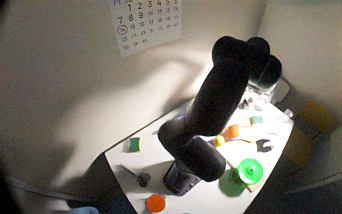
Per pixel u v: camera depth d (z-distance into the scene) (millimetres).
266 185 1147
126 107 595
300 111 1160
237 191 556
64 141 375
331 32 722
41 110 253
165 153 665
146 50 510
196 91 1037
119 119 597
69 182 463
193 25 614
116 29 361
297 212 885
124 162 579
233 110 294
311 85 1048
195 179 540
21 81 166
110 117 544
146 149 661
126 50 438
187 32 616
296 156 985
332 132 976
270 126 880
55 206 326
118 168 547
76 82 339
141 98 644
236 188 567
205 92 288
